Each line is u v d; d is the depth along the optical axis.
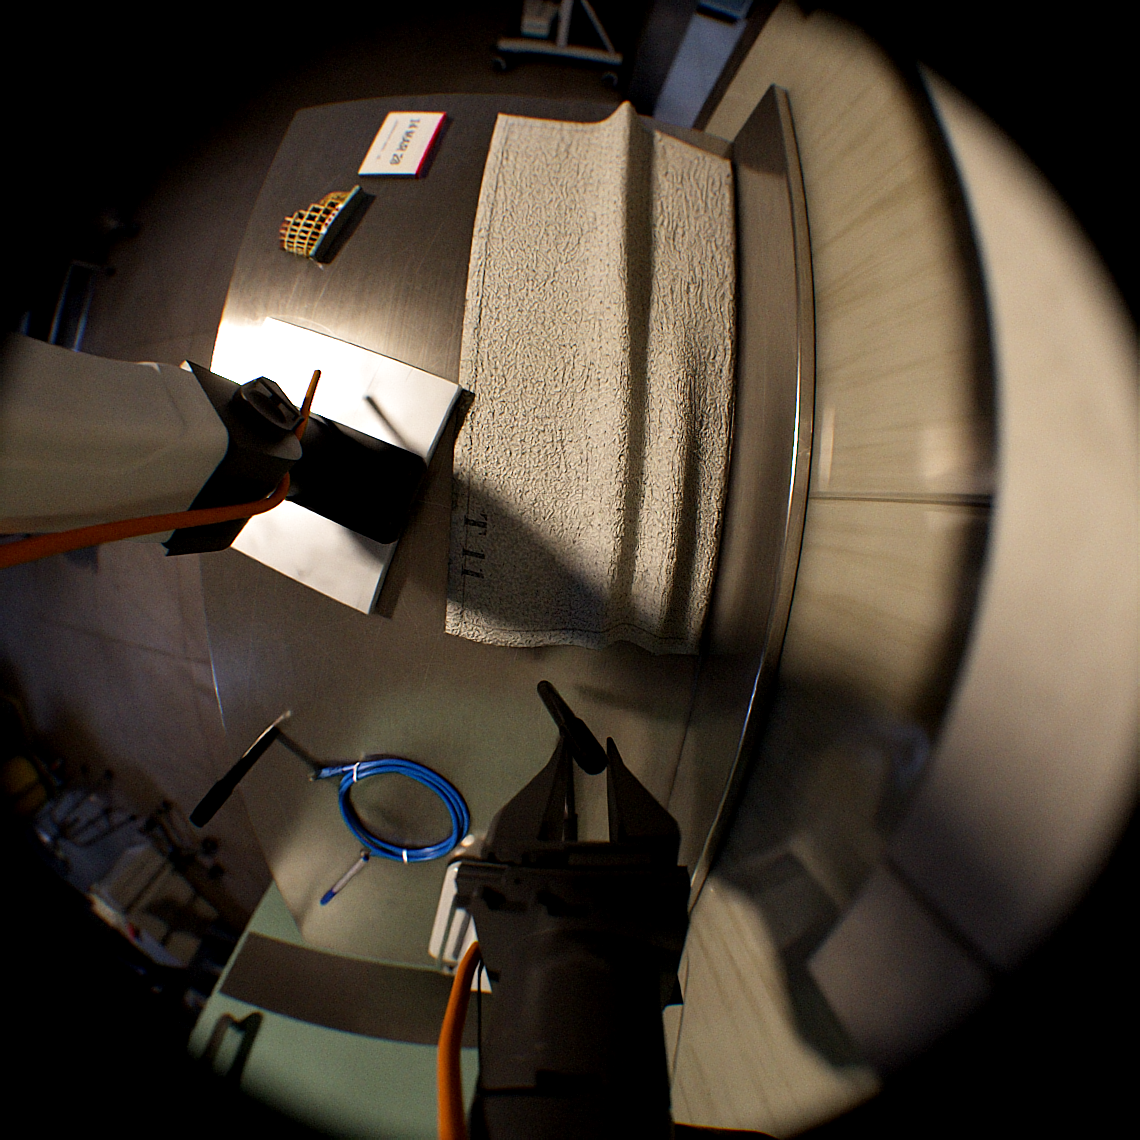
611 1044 0.059
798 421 0.228
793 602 0.251
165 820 1.159
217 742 1.136
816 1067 0.101
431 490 0.295
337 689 0.312
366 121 0.216
